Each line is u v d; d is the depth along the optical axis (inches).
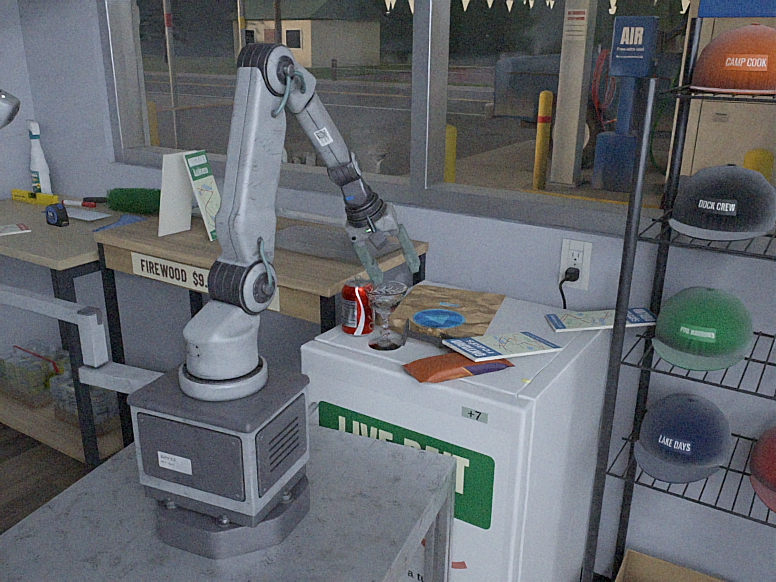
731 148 230.14
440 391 49.94
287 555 39.53
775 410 60.13
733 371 61.10
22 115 103.18
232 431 36.84
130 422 83.33
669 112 302.14
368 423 54.48
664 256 60.02
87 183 102.35
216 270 39.43
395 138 425.95
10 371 97.55
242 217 38.04
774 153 224.00
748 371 60.43
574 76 255.89
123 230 76.52
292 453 40.97
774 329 58.41
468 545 52.48
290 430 40.32
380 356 54.50
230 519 39.14
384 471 47.29
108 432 90.34
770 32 46.51
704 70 48.34
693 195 50.82
